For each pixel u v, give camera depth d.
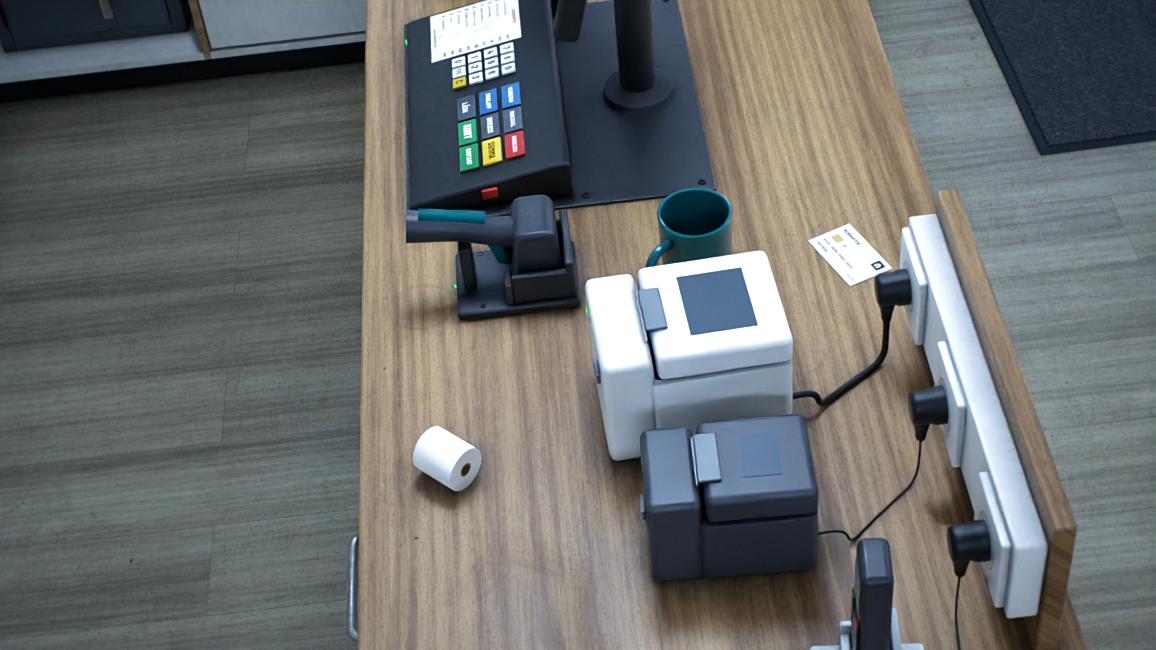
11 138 3.817
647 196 2.067
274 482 3.056
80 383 3.268
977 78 3.683
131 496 3.061
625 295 1.760
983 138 3.545
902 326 1.888
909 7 3.880
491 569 1.705
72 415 3.211
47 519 3.040
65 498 3.070
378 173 2.145
